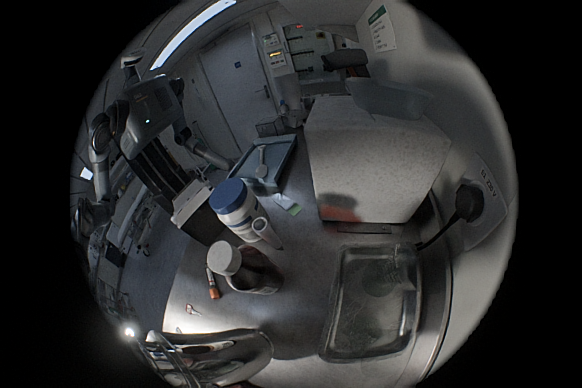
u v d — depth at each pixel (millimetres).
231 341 77
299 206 281
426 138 85
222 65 1103
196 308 170
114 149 1286
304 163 370
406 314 102
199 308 170
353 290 159
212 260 107
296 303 168
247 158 422
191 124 1940
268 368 91
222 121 1847
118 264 1084
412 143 96
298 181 330
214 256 109
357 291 157
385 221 204
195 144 608
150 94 196
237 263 113
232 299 183
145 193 1415
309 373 80
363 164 135
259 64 1113
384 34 126
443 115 100
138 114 176
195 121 1755
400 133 95
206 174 2410
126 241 1549
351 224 228
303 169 354
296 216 269
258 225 169
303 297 172
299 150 418
